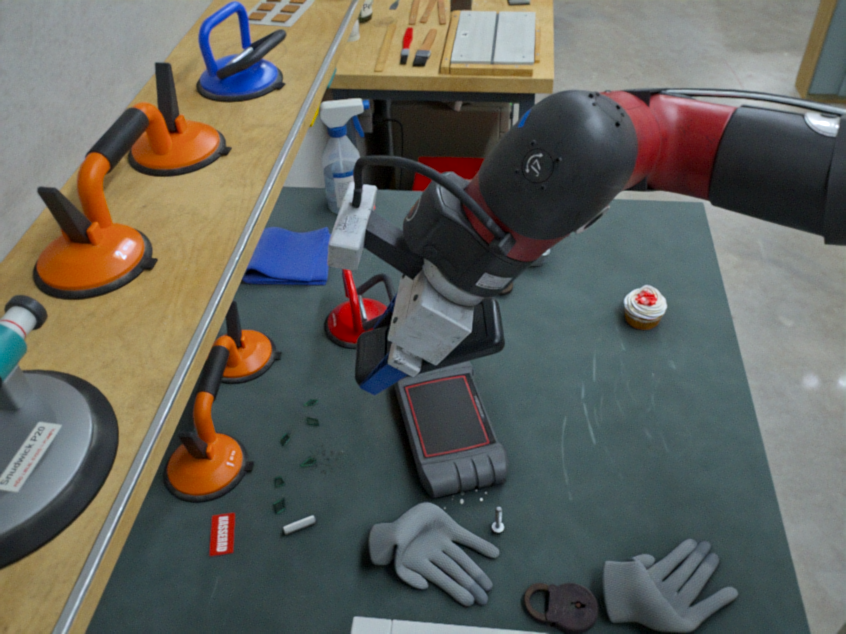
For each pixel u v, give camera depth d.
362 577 0.967
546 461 1.086
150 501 1.060
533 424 1.135
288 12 1.242
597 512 1.023
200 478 1.058
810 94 3.478
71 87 0.906
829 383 2.292
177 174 0.902
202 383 1.093
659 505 1.028
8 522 0.547
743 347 2.411
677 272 1.372
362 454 1.106
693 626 0.893
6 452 0.585
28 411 0.615
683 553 0.962
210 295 0.746
